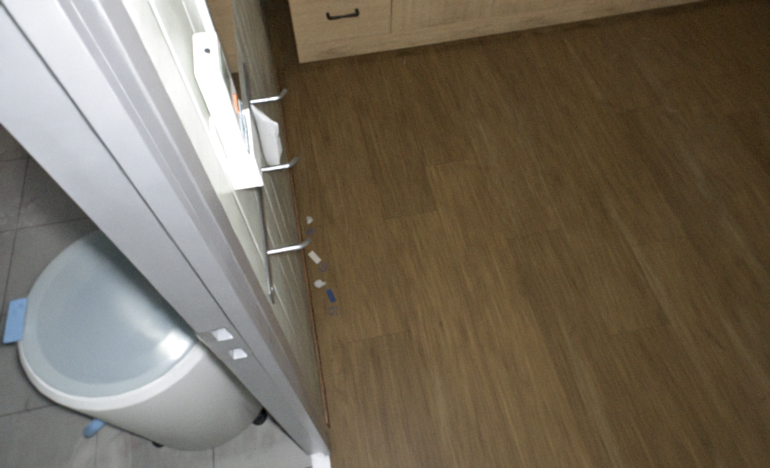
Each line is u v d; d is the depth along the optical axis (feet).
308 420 3.133
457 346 5.040
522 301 5.271
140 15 1.038
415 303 5.266
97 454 4.584
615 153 6.211
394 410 4.744
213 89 1.429
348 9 6.455
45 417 4.744
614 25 7.340
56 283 3.367
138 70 0.923
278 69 6.959
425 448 4.583
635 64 6.952
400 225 5.729
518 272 5.434
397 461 4.532
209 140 1.520
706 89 6.712
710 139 6.304
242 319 1.640
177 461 4.547
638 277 5.398
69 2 0.703
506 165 6.134
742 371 4.915
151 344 4.197
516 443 4.601
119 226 1.161
